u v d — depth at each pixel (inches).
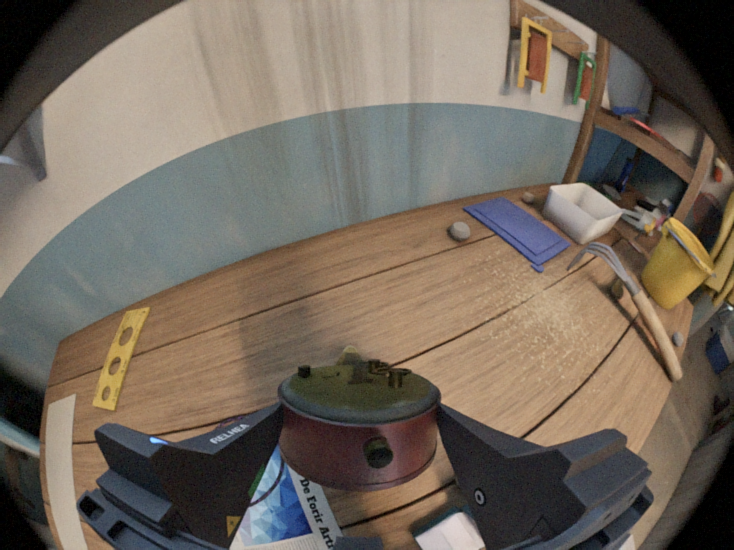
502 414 8.27
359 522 6.36
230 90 8.70
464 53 10.19
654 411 5.65
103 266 11.65
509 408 8.38
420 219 17.82
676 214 9.43
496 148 16.96
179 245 13.78
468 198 19.75
